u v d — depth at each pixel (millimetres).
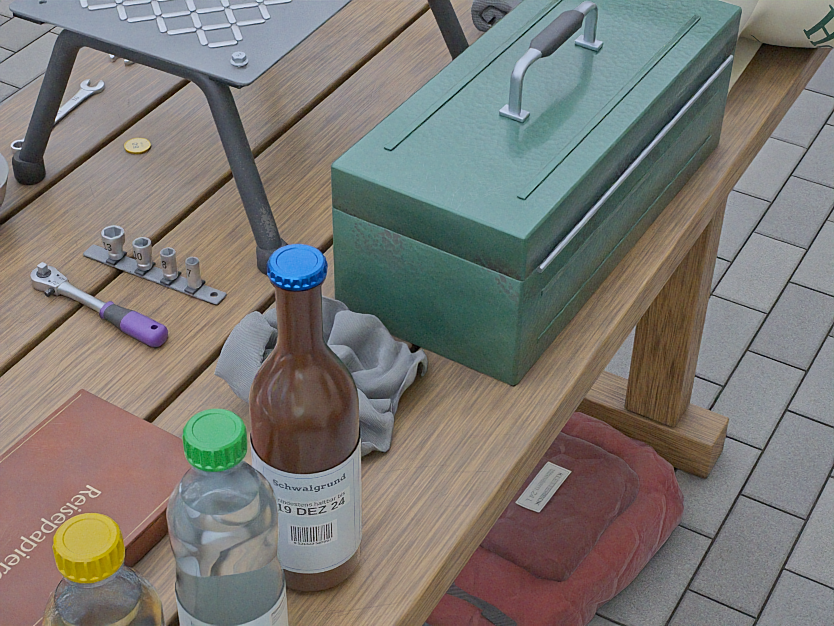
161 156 1381
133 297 1227
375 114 1441
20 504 1018
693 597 1987
